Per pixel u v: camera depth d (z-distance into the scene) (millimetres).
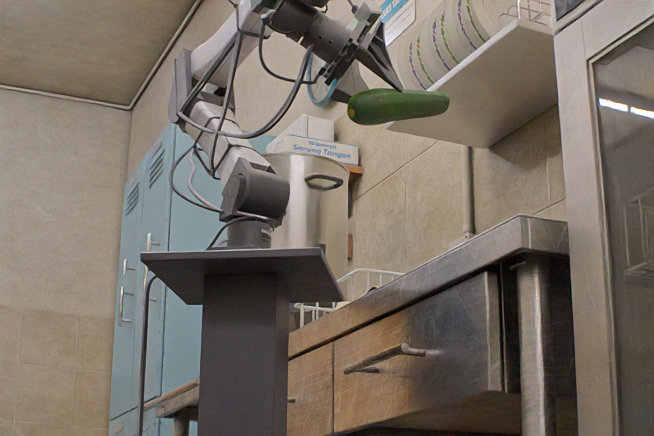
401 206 2651
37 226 5586
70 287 5566
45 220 5614
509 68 1928
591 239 1090
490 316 1182
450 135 2229
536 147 2123
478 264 1202
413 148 2635
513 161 2197
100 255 5688
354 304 1498
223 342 1375
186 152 1567
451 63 2061
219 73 1649
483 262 1193
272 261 1348
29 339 5387
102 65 5504
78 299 5566
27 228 5559
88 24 5080
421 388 1296
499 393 1244
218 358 1369
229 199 1452
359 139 2950
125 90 5796
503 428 1553
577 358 1083
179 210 3145
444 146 2486
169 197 3148
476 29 1984
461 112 2117
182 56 1669
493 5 1999
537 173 2107
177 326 3037
